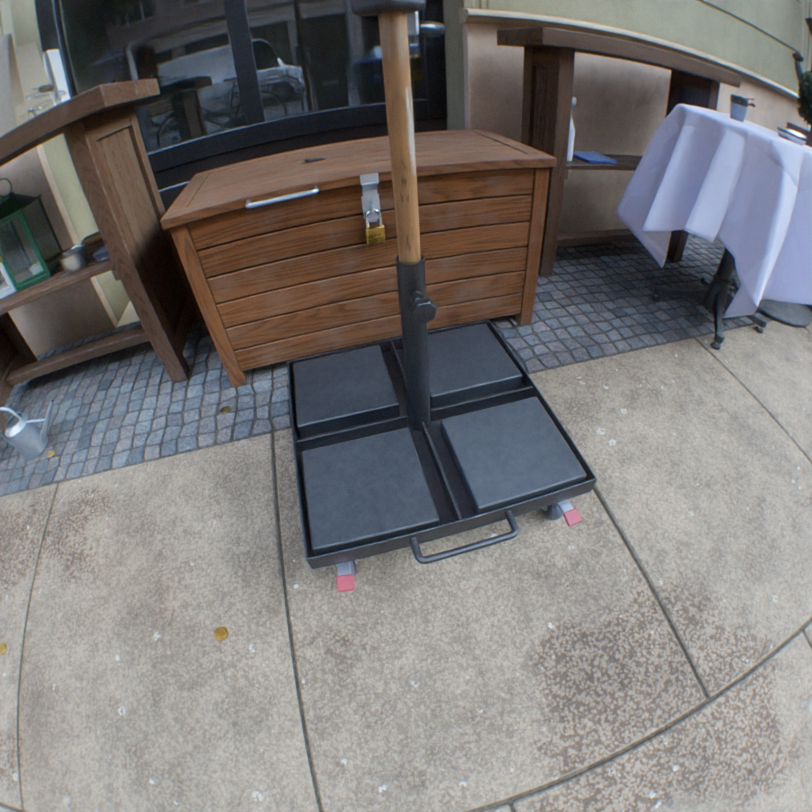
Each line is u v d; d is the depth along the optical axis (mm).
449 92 1496
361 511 746
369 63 2466
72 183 1284
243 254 981
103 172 822
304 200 929
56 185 1166
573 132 1271
